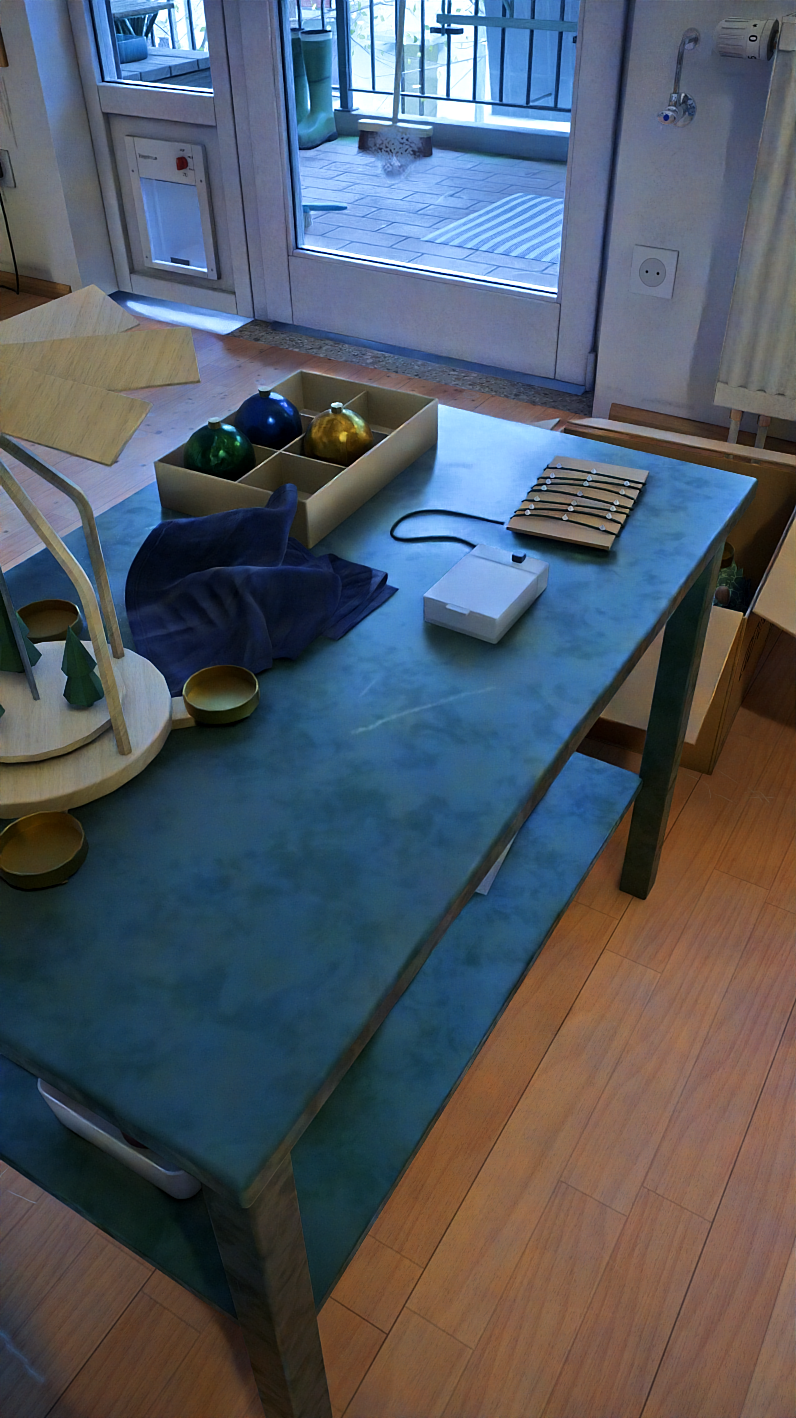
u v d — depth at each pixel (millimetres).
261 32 2171
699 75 1714
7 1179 940
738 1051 1029
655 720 1024
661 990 1085
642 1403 800
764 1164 942
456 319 2304
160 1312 853
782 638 1554
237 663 682
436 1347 831
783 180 1629
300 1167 765
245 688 655
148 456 2040
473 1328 841
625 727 1347
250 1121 444
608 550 794
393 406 940
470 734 634
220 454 817
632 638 707
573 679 674
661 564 778
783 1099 990
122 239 2692
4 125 2529
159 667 686
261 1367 619
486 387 2275
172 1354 830
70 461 2028
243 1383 813
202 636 706
